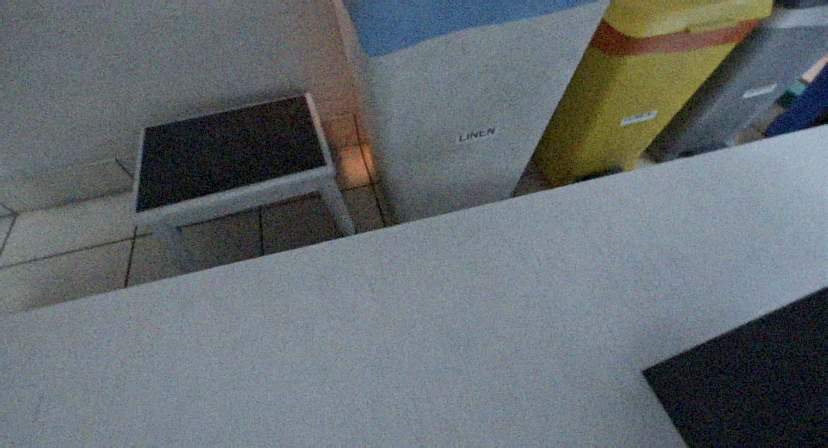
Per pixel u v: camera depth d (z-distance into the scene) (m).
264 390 0.461
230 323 0.513
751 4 0.614
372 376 0.471
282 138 0.735
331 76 0.882
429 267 0.565
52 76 0.709
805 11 0.664
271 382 0.467
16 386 0.464
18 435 0.432
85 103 0.765
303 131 0.747
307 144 0.724
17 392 0.460
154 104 0.809
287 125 0.758
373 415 0.445
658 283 0.550
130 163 0.896
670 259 0.574
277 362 0.482
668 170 0.688
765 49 0.726
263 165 0.690
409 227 0.610
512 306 0.528
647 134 0.866
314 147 0.718
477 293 0.540
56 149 0.824
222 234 0.880
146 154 0.707
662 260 0.573
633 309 0.525
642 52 0.624
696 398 0.395
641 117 0.794
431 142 0.654
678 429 0.432
